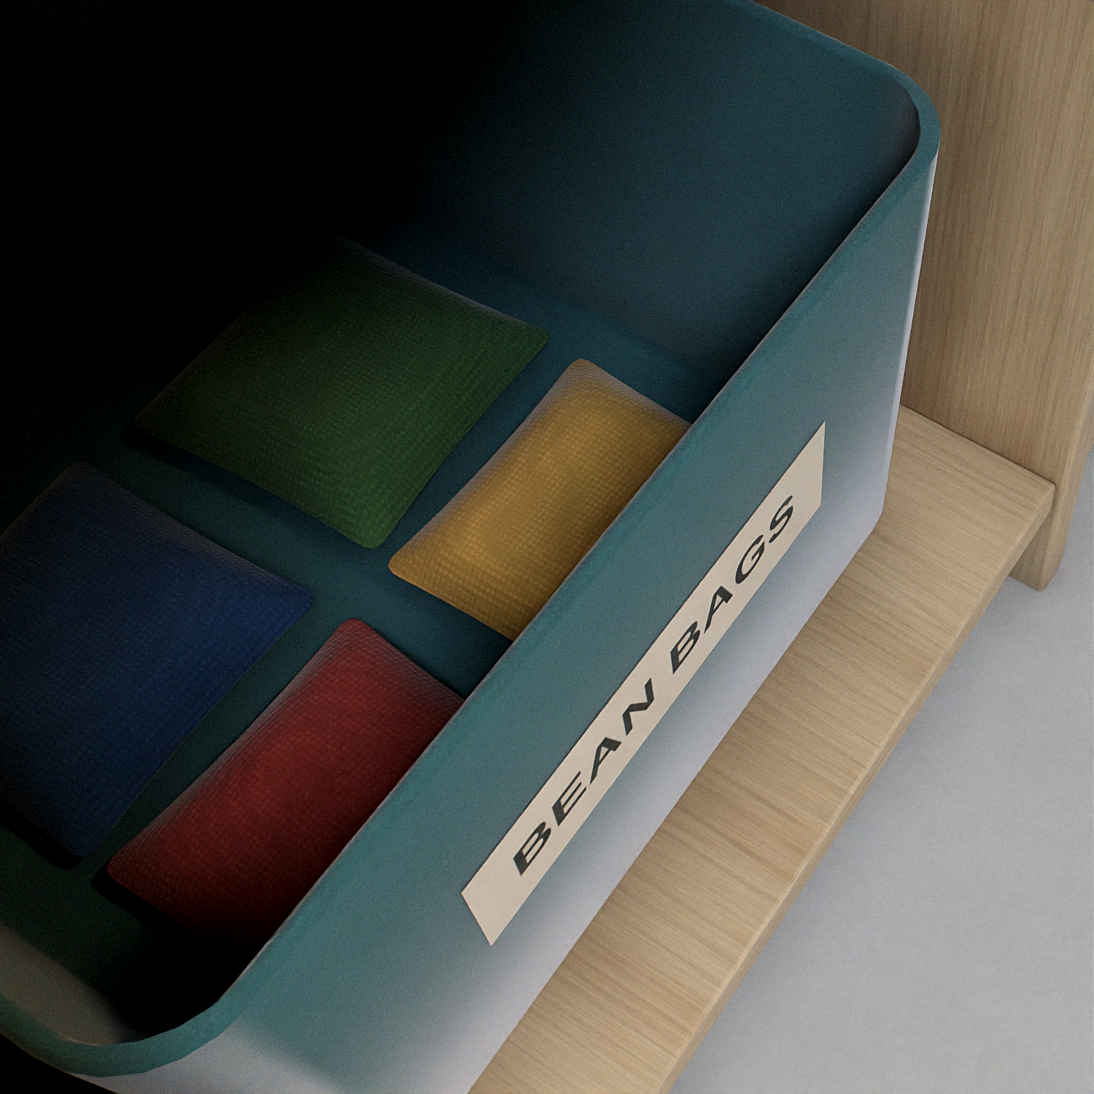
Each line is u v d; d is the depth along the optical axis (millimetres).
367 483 588
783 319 422
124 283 606
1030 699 689
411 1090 454
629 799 503
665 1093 528
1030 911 642
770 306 588
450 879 397
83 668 538
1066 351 570
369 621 586
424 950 406
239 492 611
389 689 543
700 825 560
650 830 545
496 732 376
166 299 629
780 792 567
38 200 556
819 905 639
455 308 623
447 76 589
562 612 377
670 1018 526
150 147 588
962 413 636
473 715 362
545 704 395
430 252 673
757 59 493
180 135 598
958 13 474
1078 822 662
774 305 586
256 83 619
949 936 635
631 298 635
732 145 531
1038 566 696
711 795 566
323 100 640
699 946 539
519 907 456
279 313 612
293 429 589
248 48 607
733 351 624
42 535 562
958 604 608
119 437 621
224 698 568
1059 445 617
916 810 661
